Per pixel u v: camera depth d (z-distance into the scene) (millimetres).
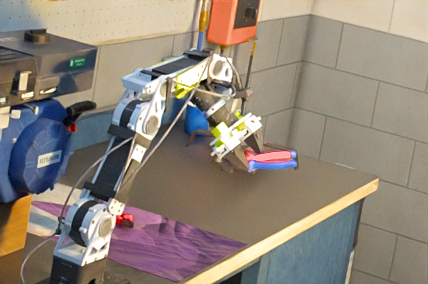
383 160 4621
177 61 2529
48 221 2715
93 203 2344
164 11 3568
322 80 4687
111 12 3301
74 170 3116
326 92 4685
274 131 4612
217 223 2908
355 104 4643
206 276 2602
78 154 3260
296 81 4700
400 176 4601
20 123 2365
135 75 2416
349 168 3626
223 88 2649
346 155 4678
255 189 3237
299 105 4735
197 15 3811
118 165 2378
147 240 2706
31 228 2654
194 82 2513
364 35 4601
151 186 3099
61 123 2429
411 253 4614
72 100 3264
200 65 2519
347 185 3440
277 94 4555
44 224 2692
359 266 4702
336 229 3462
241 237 2841
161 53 3653
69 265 2314
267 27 4327
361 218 4679
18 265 2443
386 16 4560
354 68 4630
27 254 2507
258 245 2835
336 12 4636
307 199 3235
